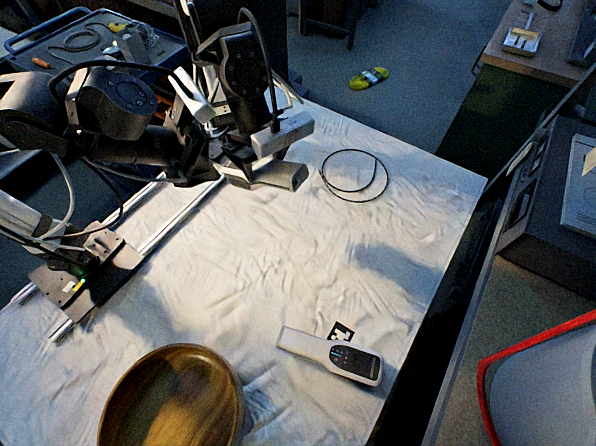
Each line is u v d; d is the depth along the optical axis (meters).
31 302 0.727
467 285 0.930
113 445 0.553
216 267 0.770
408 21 3.001
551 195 0.670
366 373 0.591
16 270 1.657
